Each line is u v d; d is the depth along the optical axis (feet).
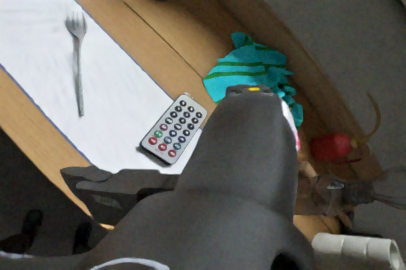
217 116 0.283
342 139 1.458
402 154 1.685
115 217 0.309
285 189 0.196
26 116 0.722
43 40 0.821
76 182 0.349
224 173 0.204
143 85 1.031
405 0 1.022
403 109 1.451
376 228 2.501
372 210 2.346
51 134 0.759
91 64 0.918
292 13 1.479
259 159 0.208
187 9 1.402
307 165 1.426
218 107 0.313
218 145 0.235
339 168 1.879
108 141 0.870
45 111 0.764
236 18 1.709
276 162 0.205
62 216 2.893
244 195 0.181
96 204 0.307
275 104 0.279
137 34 1.105
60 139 0.773
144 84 1.036
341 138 1.465
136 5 1.167
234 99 0.327
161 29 1.209
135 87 1.005
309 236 1.371
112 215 0.309
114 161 0.860
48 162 0.727
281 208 0.181
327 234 1.374
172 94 1.107
